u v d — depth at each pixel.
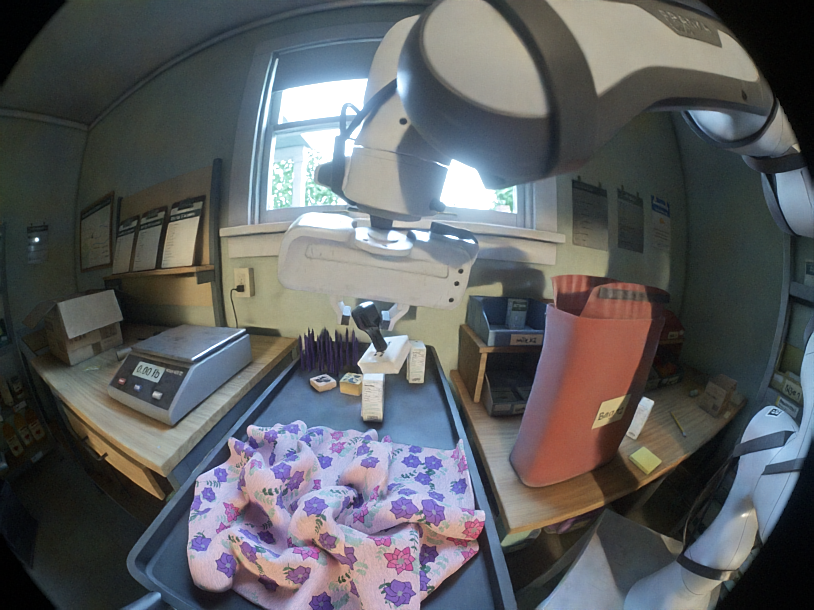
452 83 0.060
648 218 0.759
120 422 0.308
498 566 0.161
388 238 0.232
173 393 0.386
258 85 0.718
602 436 0.341
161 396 0.375
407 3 0.580
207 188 0.812
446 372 0.978
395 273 0.247
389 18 0.628
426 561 0.190
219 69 0.697
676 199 0.699
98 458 0.265
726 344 0.463
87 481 0.519
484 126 0.067
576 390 0.315
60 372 0.357
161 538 0.143
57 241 0.748
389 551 0.180
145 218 0.833
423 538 0.229
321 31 0.641
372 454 0.337
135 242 0.877
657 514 0.485
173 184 0.808
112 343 0.643
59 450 0.529
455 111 0.068
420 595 0.146
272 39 0.646
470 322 0.851
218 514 0.202
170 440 0.321
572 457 0.346
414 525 0.224
